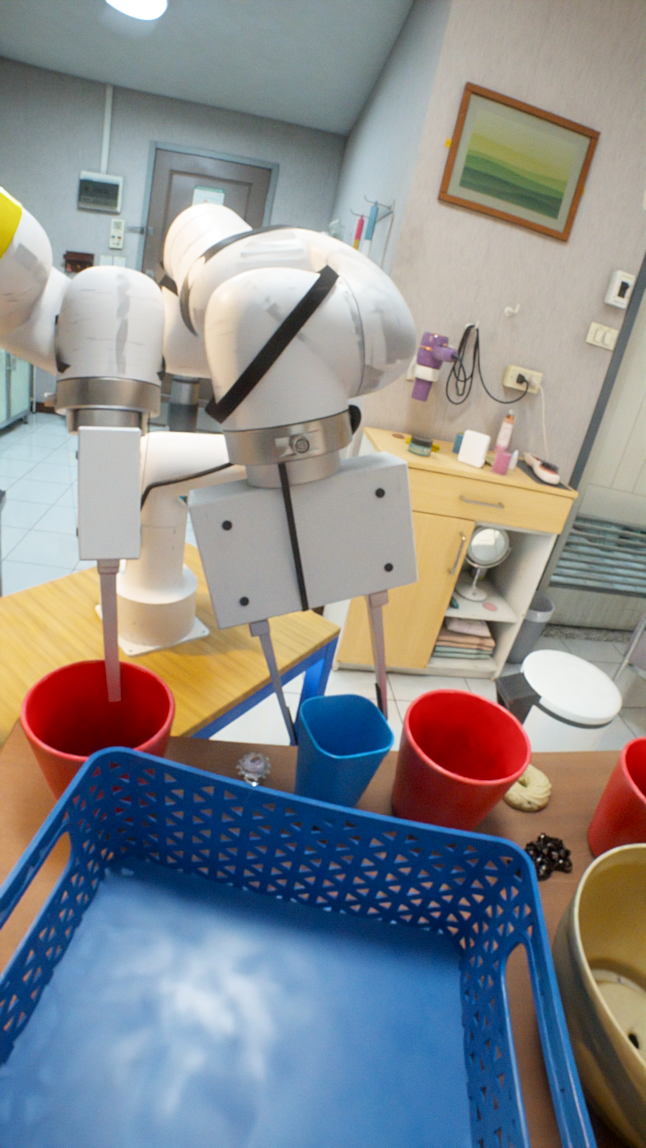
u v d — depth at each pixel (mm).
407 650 1761
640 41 1313
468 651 1865
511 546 1896
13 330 361
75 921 283
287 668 748
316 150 3316
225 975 283
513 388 1771
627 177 1475
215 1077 236
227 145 3236
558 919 359
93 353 329
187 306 334
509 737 427
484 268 1576
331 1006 278
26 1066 225
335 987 289
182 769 298
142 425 370
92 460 312
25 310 331
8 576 1867
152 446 618
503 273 1588
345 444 305
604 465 2050
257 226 3517
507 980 313
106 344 330
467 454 1555
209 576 319
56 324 373
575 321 1681
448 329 1657
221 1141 216
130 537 329
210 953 294
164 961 283
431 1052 264
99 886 316
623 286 1588
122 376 339
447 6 1269
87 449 310
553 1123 248
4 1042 221
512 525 1590
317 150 3316
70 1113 215
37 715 350
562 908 369
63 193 3233
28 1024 239
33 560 2006
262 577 328
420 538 1574
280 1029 262
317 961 302
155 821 323
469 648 1869
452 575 1647
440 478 1493
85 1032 241
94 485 315
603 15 1277
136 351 342
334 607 1882
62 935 268
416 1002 288
